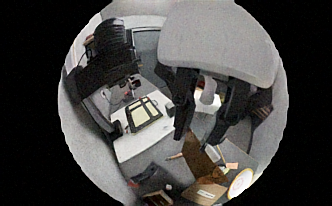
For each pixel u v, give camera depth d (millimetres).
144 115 455
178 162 254
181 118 54
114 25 74
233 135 982
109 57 141
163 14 860
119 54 162
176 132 60
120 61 180
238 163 150
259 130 548
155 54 1717
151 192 99
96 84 150
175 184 153
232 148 245
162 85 2507
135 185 100
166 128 380
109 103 617
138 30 952
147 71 1857
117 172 134
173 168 228
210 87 514
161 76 69
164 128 380
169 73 60
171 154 291
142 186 122
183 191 110
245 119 1174
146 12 607
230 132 1056
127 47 167
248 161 115
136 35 1054
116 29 94
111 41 111
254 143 498
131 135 348
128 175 158
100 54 106
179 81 51
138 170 201
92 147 105
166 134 363
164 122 426
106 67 151
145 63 1684
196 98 714
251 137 720
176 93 54
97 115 208
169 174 201
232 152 226
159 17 943
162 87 2552
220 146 282
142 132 370
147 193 87
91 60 87
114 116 460
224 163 193
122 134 335
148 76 1964
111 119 433
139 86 894
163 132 373
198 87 1995
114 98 720
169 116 441
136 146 297
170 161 260
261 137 376
